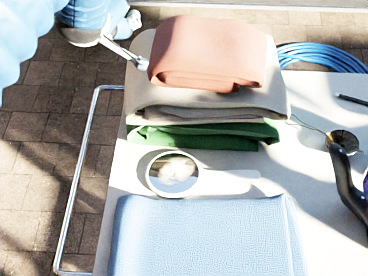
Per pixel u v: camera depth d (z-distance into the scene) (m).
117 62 2.445
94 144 2.134
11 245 1.847
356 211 0.979
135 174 1.077
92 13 0.705
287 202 1.007
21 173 2.045
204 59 1.013
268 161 1.095
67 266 1.795
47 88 2.339
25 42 0.362
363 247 0.968
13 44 0.356
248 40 1.056
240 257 0.935
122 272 0.897
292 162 1.093
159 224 0.979
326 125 1.157
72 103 2.280
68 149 2.118
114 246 0.933
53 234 1.873
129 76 1.102
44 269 1.789
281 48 2.471
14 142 2.144
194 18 1.090
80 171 1.093
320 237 0.982
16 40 0.356
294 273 0.919
